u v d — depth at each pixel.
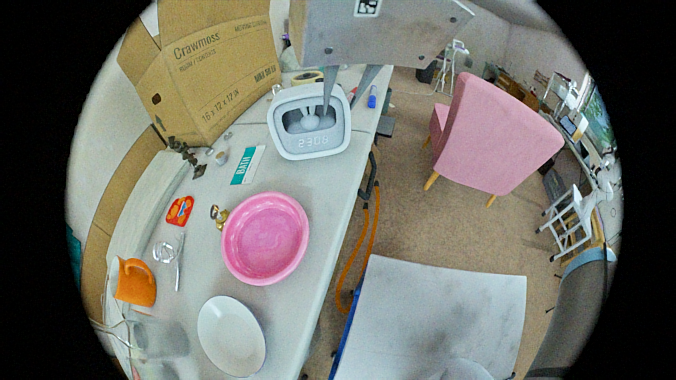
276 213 0.232
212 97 0.292
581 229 0.574
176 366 0.093
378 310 0.177
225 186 0.274
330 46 0.085
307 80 0.391
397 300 0.182
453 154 0.757
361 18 0.063
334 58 0.098
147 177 0.285
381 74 0.547
